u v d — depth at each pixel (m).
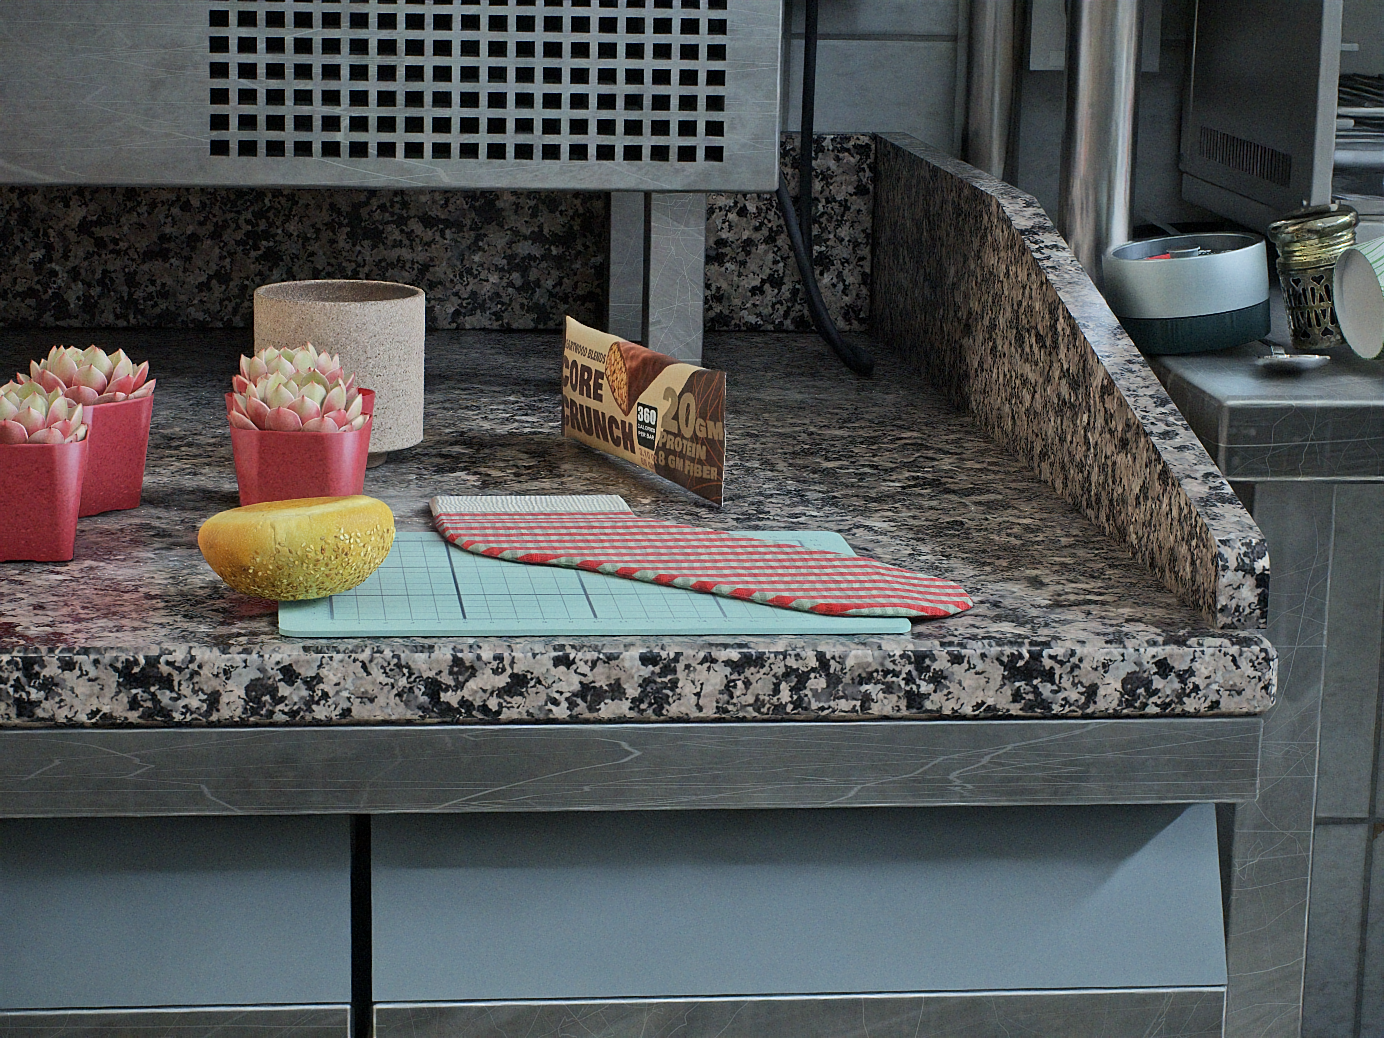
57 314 1.979
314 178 1.648
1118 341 1.504
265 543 1.261
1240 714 1.292
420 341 1.572
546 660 1.249
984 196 1.719
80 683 1.228
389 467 1.584
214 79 1.633
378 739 1.251
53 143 1.629
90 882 1.275
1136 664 1.278
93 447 1.445
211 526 1.281
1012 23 2.011
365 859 2.113
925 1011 1.304
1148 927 1.321
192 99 1.633
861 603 1.299
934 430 1.717
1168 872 1.327
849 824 1.316
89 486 1.450
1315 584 1.523
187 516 1.463
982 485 1.576
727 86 1.664
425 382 1.824
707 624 1.277
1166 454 1.382
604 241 1.994
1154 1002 1.315
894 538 1.454
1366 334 1.561
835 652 1.264
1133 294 1.585
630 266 1.970
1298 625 1.526
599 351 1.606
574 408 1.634
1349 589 2.157
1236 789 1.297
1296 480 1.489
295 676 1.238
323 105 1.647
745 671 1.259
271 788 1.250
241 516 1.275
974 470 1.612
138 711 1.233
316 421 1.373
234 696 1.237
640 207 1.964
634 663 1.253
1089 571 1.398
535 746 1.259
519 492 1.533
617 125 1.661
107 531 1.429
